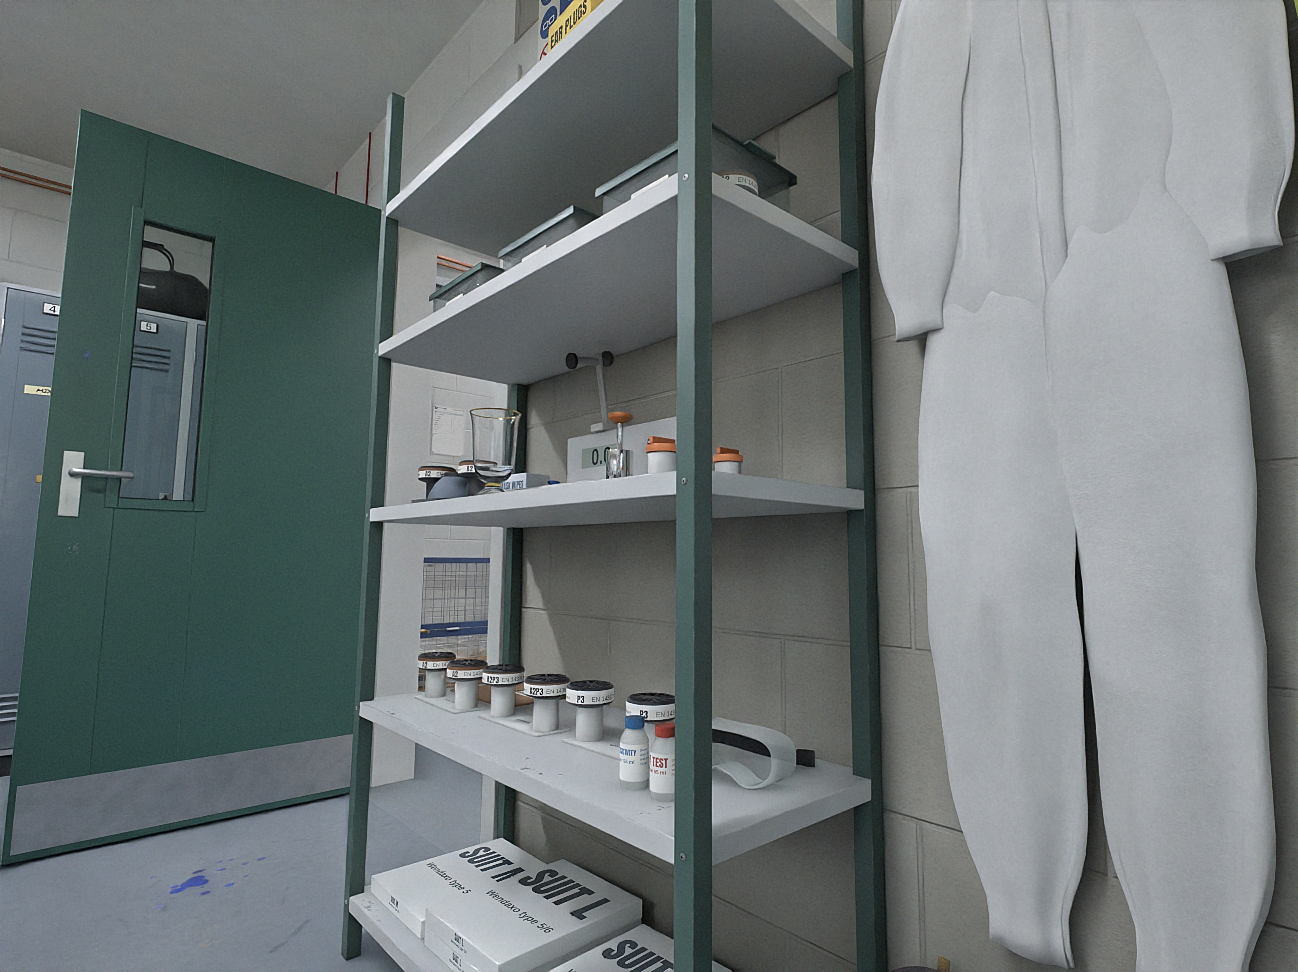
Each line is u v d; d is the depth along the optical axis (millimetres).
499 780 1028
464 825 2105
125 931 1498
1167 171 735
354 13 2218
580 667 1529
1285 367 706
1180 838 692
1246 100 688
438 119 2350
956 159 896
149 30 2297
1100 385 754
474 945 1121
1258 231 674
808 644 1099
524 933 1158
